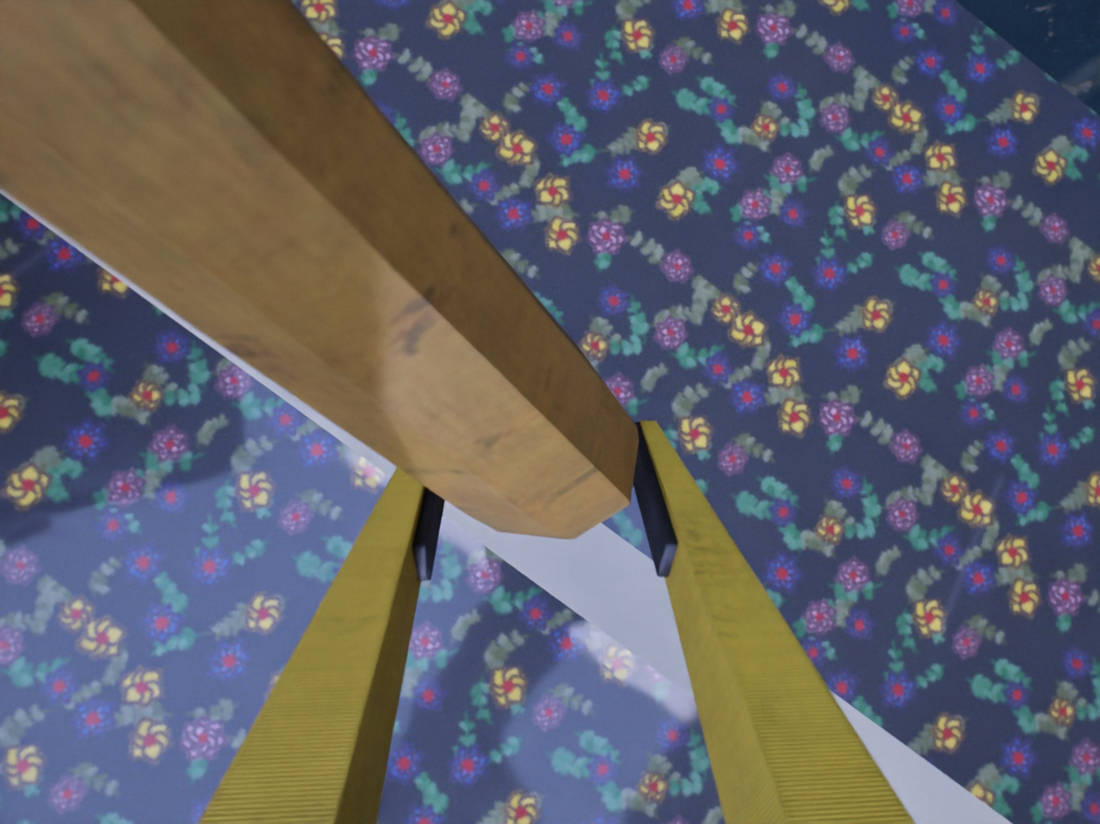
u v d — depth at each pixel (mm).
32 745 194
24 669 196
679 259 227
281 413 210
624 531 216
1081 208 243
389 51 225
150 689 198
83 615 198
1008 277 238
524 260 222
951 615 223
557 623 211
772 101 236
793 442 224
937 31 245
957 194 239
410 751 203
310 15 223
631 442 84
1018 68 247
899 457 227
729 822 57
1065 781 221
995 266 238
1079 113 247
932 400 230
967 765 219
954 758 219
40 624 197
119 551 201
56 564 199
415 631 207
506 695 207
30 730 194
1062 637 226
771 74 237
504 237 222
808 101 237
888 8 244
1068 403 235
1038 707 223
